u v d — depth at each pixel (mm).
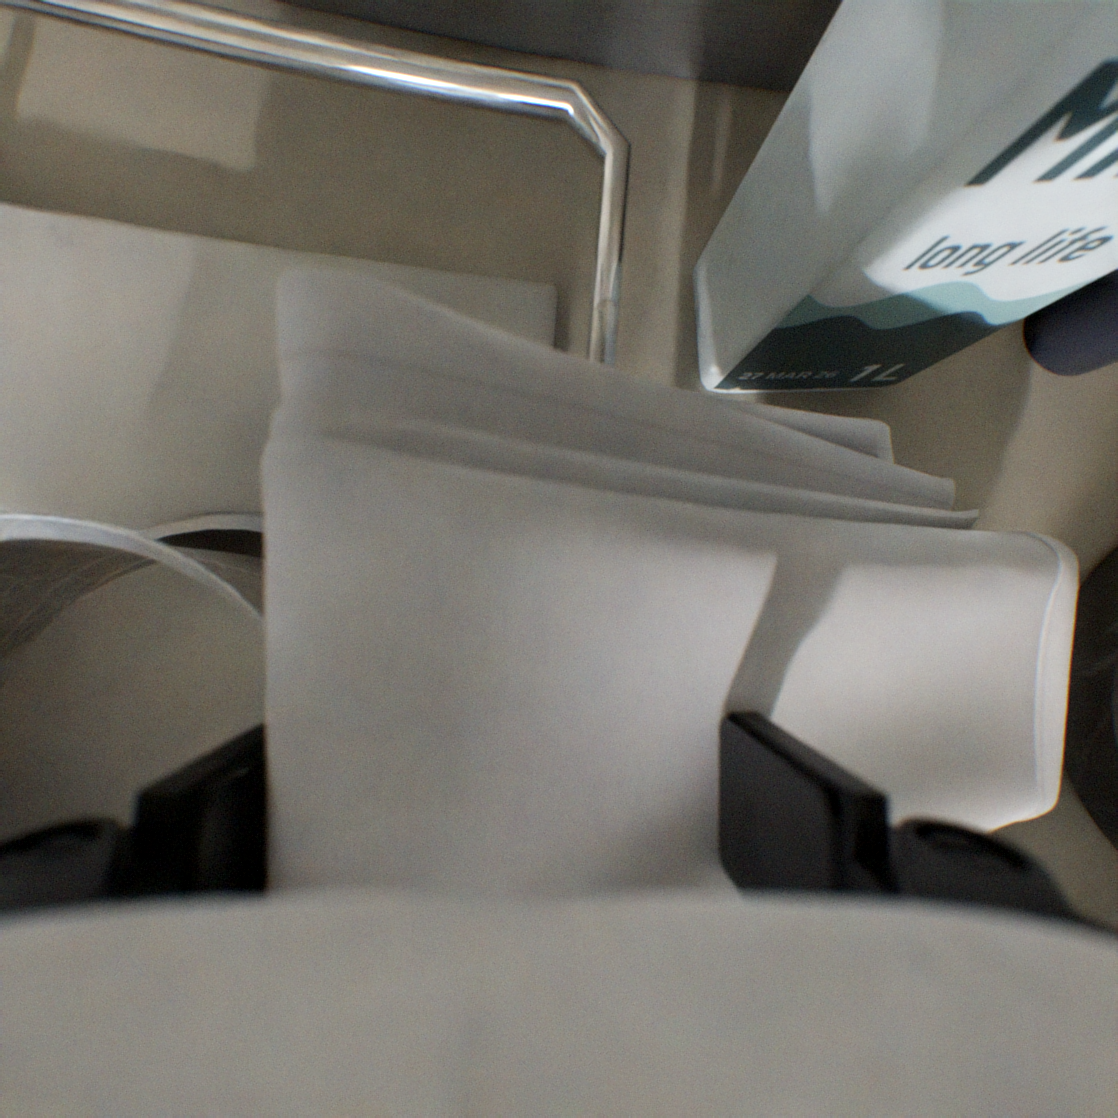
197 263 190
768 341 168
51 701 162
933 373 222
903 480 160
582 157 217
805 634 105
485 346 77
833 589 105
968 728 145
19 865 51
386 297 69
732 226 176
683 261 217
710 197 220
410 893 73
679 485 99
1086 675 204
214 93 207
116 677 163
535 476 82
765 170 154
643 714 91
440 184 211
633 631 86
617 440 97
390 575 69
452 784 75
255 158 206
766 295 156
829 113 125
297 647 67
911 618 122
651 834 93
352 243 207
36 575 138
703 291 204
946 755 138
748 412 133
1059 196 111
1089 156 101
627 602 83
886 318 156
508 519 73
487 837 78
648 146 219
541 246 213
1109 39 80
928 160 100
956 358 224
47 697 162
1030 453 223
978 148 97
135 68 205
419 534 69
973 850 57
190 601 166
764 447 118
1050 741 161
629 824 91
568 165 216
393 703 70
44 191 200
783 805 74
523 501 73
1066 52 82
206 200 204
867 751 124
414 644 71
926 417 221
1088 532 223
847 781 66
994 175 103
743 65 215
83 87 203
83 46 204
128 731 163
